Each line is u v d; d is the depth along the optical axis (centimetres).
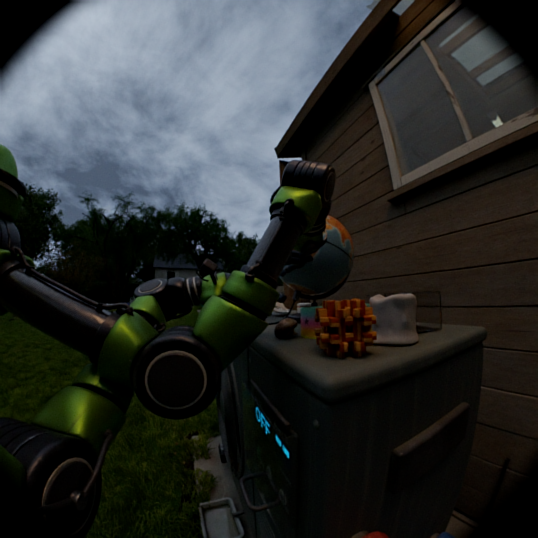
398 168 74.5
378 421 20.5
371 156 90.1
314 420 20.2
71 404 16.0
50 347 243.5
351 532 18.0
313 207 30.2
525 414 33.1
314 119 134.7
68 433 13.7
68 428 14.0
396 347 27.0
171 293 39.8
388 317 28.3
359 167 98.0
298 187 32.1
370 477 19.6
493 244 46.6
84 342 20.4
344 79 102.1
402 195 74.2
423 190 67.4
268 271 28.1
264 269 28.0
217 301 25.6
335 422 18.6
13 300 18.1
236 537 44.1
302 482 21.6
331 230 53.3
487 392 44.6
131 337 21.2
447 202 59.4
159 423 111.3
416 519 22.6
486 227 48.2
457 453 27.3
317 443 19.6
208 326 24.0
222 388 70.8
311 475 20.0
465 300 54.4
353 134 100.2
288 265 52.6
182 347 22.0
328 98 117.2
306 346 31.3
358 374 19.8
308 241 42.0
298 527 21.2
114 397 20.6
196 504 56.0
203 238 1792.6
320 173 30.0
